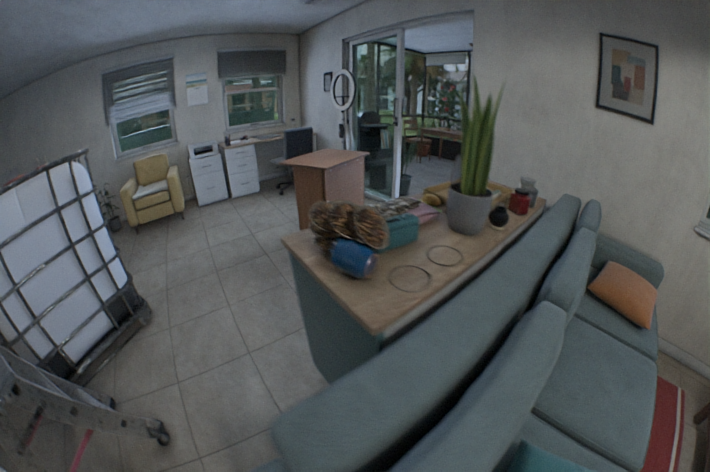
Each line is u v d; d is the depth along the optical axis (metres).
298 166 1.811
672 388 0.618
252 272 1.861
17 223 0.405
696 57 0.372
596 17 0.795
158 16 1.442
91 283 0.859
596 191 1.232
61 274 0.674
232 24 2.362
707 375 0.493
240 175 3.170
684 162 0.681
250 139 3.378
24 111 0.962
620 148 1.023
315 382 1.097
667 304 0.883
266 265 1.951
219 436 0.765
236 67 2.967
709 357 0.519
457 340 0.430
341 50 2.723
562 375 0.640
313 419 0.298
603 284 0.907
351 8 2.336
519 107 1.488
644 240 1.010
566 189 1.404
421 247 0.722
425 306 0.572
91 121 1.870
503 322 0.476
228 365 1.120
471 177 0.730
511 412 0.263
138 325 1.220
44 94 1.146
